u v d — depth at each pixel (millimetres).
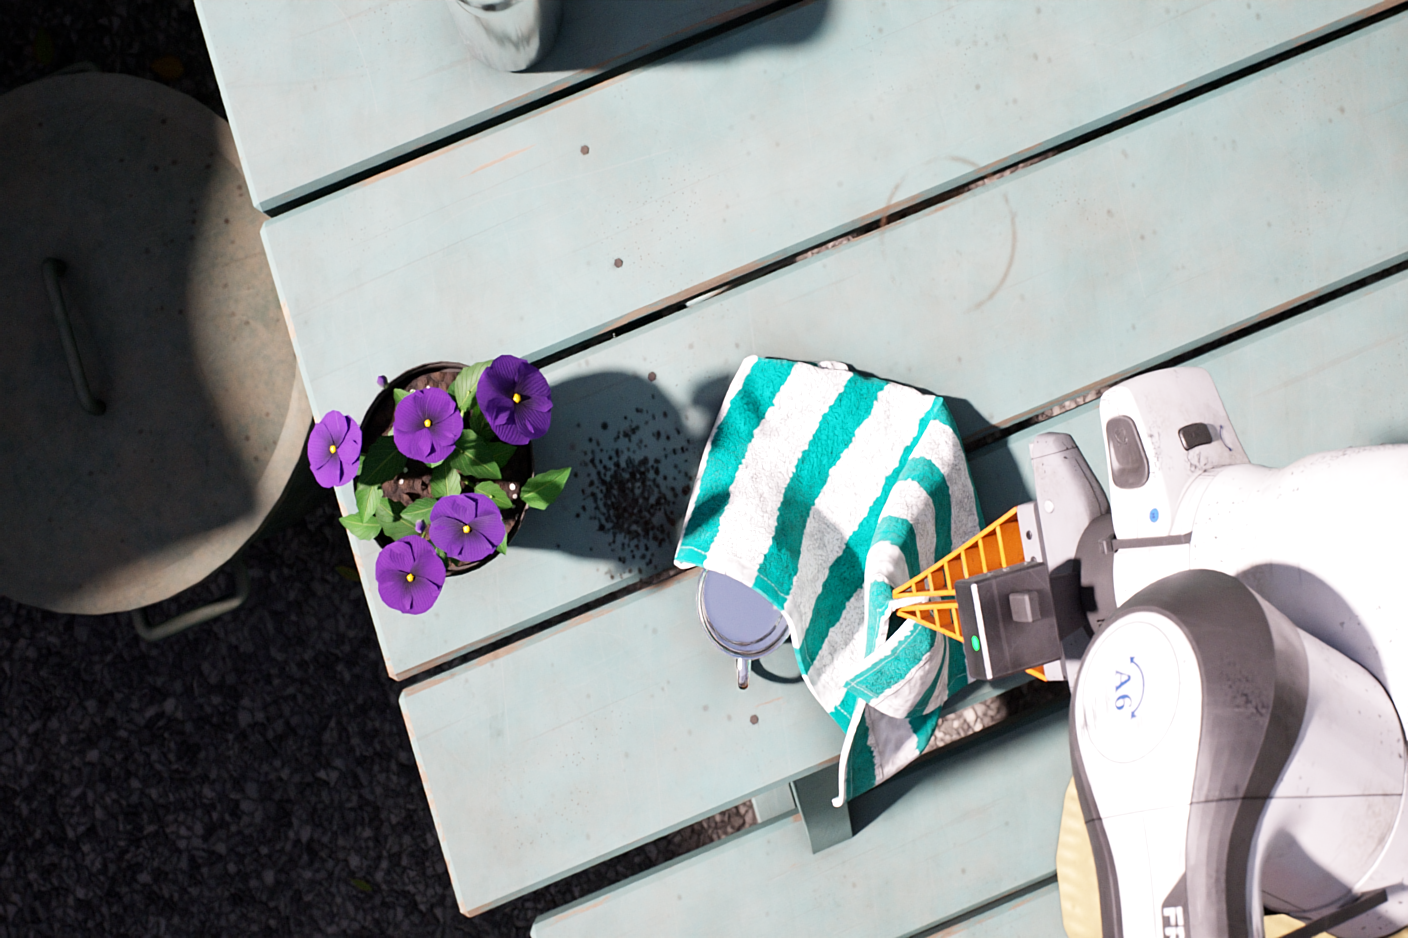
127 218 1385
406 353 1133
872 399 1120
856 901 1425
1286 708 597
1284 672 601
